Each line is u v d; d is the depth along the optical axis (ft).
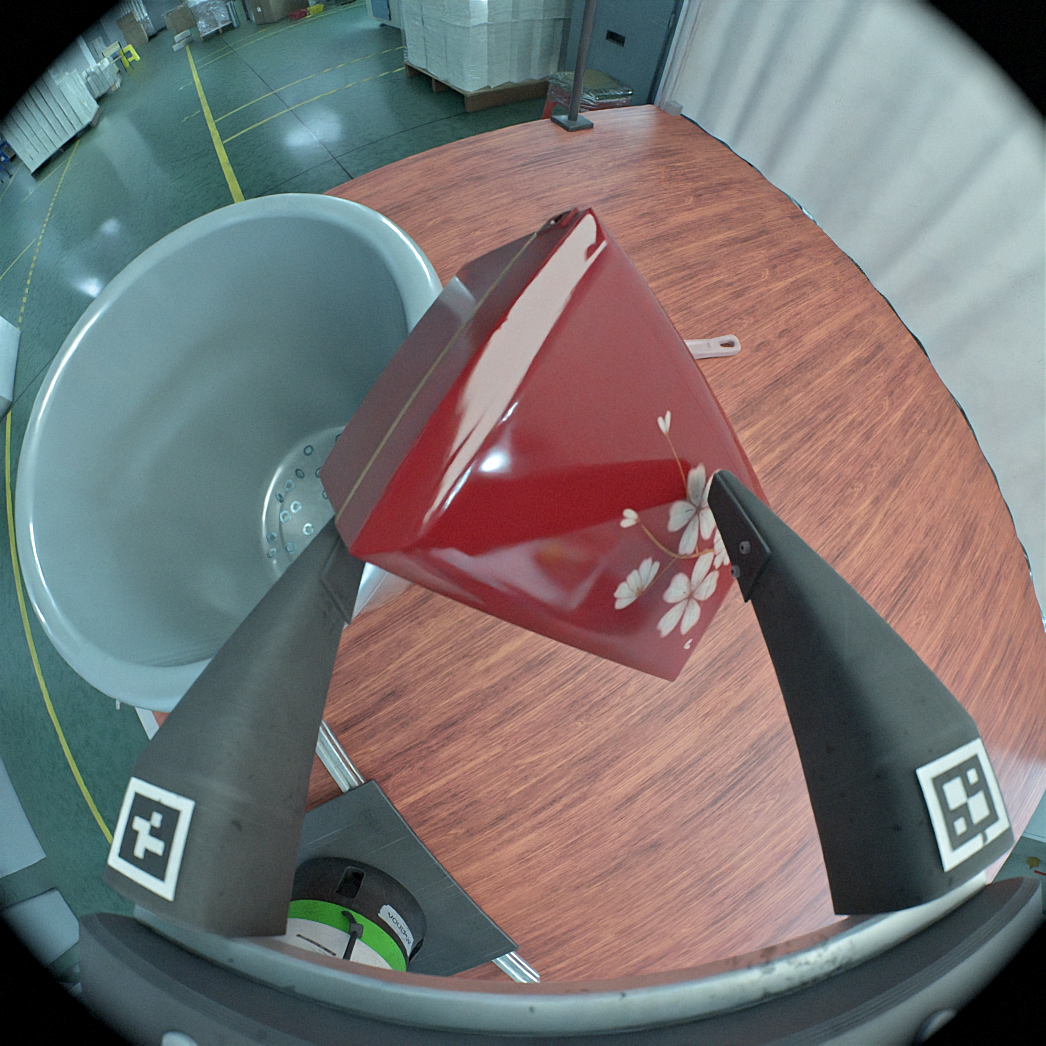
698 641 0.445
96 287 4.257
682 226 1.741
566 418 0.242
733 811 1.200
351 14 7.350
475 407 0.213
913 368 1.684
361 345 0.959
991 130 0.571
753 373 1.566
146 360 0.712
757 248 1.754
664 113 2.053
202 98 5.839
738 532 0.281
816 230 1.861
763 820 1.192
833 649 0.177
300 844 1.028
